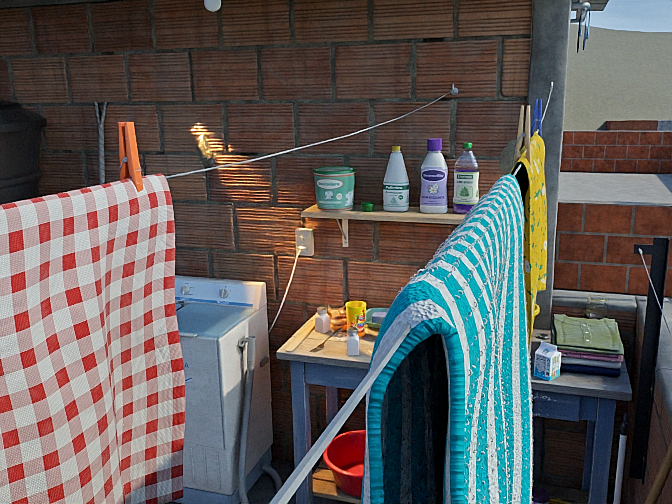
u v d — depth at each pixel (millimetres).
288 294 2980
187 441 2728
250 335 2806
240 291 2914
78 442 568
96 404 586
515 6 2388
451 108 2554
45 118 2853
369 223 2775
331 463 2660
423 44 2523
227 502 2748
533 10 2364
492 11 2417
